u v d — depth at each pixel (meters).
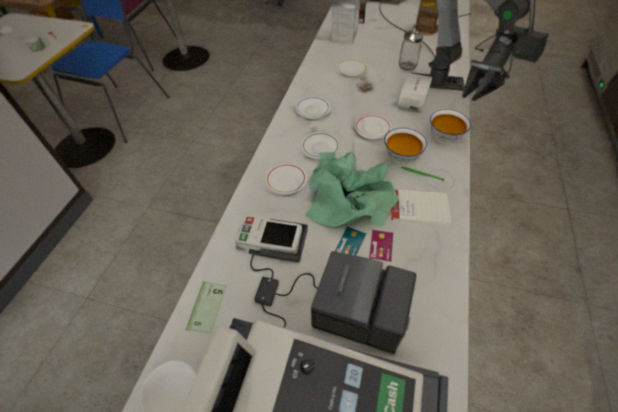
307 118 1.197
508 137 2.467
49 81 3.041
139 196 2.228
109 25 3.637
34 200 1.838
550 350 1.608
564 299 1.752
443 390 0.597
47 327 1.734
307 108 1.222
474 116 2.612
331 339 0.755
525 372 1.555
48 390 1.563
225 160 2.399
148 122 2.667
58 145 2.505
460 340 0.746
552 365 1.570
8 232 1.740
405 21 1.595
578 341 1.629
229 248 0.897
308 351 0.579
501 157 2.352
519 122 2.560
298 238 0.863
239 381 0.460
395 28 1.558
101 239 2.039
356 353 0.593
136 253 1.977
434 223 0.927
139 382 0.712
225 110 2.728
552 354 1.598
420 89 1.163
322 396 0.546
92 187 2.285
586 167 2.279
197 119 2.672
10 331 1.727
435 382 0.602
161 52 3.281
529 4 0.933
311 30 3.454
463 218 0.934
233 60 3.160
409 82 1.188
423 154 1.081
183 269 1.909
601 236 1.964
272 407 0.527
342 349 0.592
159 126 2.635
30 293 1.846
